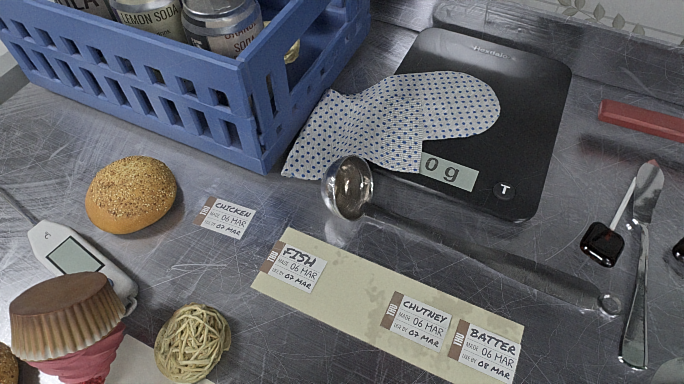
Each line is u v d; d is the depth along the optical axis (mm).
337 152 402
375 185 396
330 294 337
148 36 314
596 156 413
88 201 359
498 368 304
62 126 443
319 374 305
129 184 356
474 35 494
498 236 365
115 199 350
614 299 329
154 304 335
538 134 405
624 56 437
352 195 387
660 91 447
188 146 425
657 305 329
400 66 461
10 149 426
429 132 405
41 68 428
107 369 294
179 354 296
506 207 360
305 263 351
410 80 445
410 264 352
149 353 313
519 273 343
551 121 414
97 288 272
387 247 361
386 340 316
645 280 333
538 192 368
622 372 302
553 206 381
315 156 406
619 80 458
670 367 302
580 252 356
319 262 352
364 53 502
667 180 396
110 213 350
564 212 378
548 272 343
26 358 249
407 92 434
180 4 381
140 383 301
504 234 366
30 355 249
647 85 448
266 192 393
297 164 396
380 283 342
